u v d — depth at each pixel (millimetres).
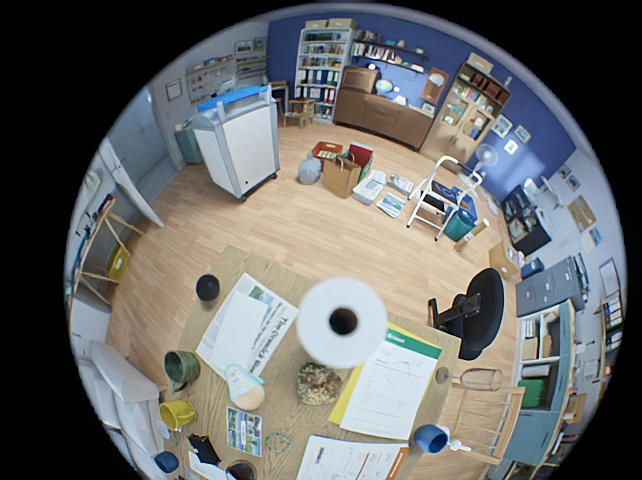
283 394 373
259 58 862
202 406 302
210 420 292
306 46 815
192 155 1358
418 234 1599
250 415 331
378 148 2137
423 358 444
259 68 1153
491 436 949
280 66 1253
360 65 1217
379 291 1324
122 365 381
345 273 1329
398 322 490
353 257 1387
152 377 700
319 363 419
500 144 1492
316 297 242
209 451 226
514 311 1550
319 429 352
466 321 671
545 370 828
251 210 1397
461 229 1481
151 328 851
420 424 387
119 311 737
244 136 866
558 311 929
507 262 1453
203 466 198
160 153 1494
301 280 486
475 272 1593
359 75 1293
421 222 1670
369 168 1800
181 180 1430
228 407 324
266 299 446
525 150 1219
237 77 1020
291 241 1349
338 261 1353
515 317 1523
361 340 232
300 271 1276
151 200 1250
